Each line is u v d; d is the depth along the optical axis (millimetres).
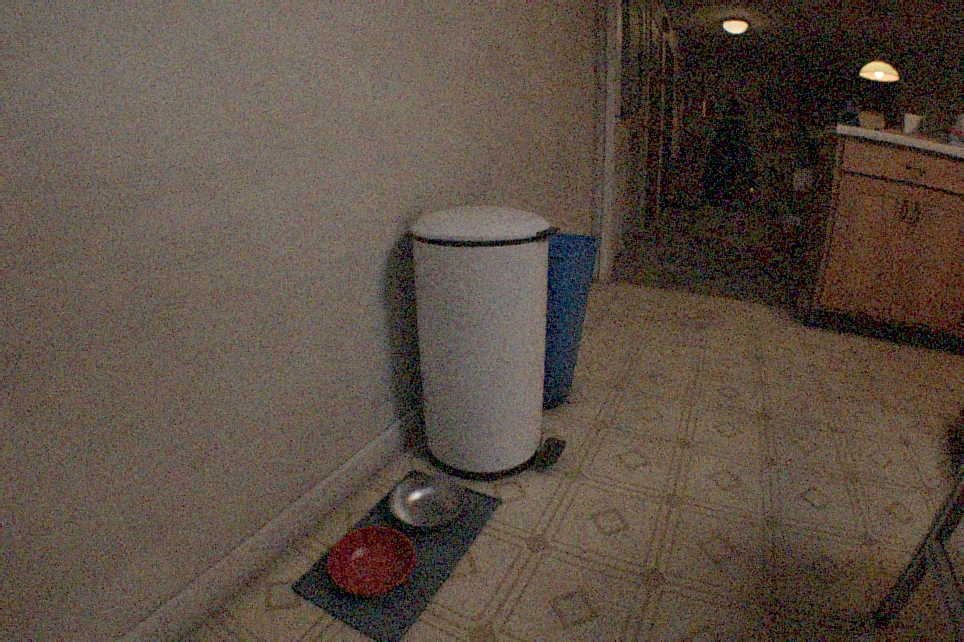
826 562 698
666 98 4797
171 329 551
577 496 950
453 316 870
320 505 867
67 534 417
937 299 1455
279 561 760
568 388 1346
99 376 460
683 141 7559
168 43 451
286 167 684
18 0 262
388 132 888
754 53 5530
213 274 601
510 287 853
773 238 4083
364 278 909
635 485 974
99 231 436
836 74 5664
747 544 777
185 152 521
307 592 698
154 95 458
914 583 495
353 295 888
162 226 514
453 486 931
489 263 824
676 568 746
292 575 732
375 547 794
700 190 5741
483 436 960
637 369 1511
